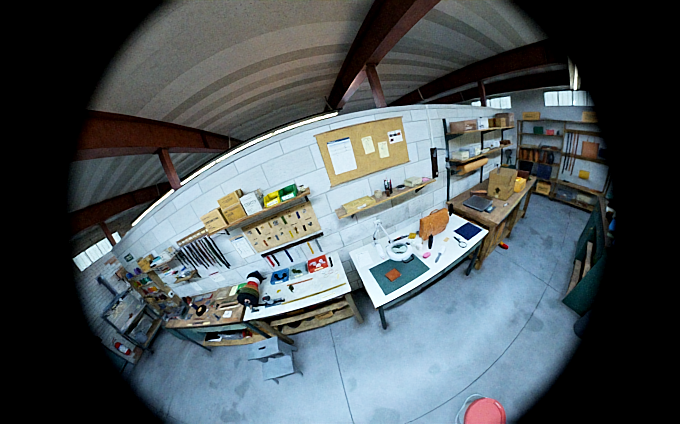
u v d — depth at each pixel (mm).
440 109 1199
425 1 224
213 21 238
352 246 1579
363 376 881
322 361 1103
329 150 1131
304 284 1228
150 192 1608
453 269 1601
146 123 527
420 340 1031
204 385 686
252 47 579
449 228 1353
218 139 1831
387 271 1182
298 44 726
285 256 1427
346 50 953
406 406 521
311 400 718
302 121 2082
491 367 466
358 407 614
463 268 1535
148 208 1702
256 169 1055
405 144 1260
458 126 1124
